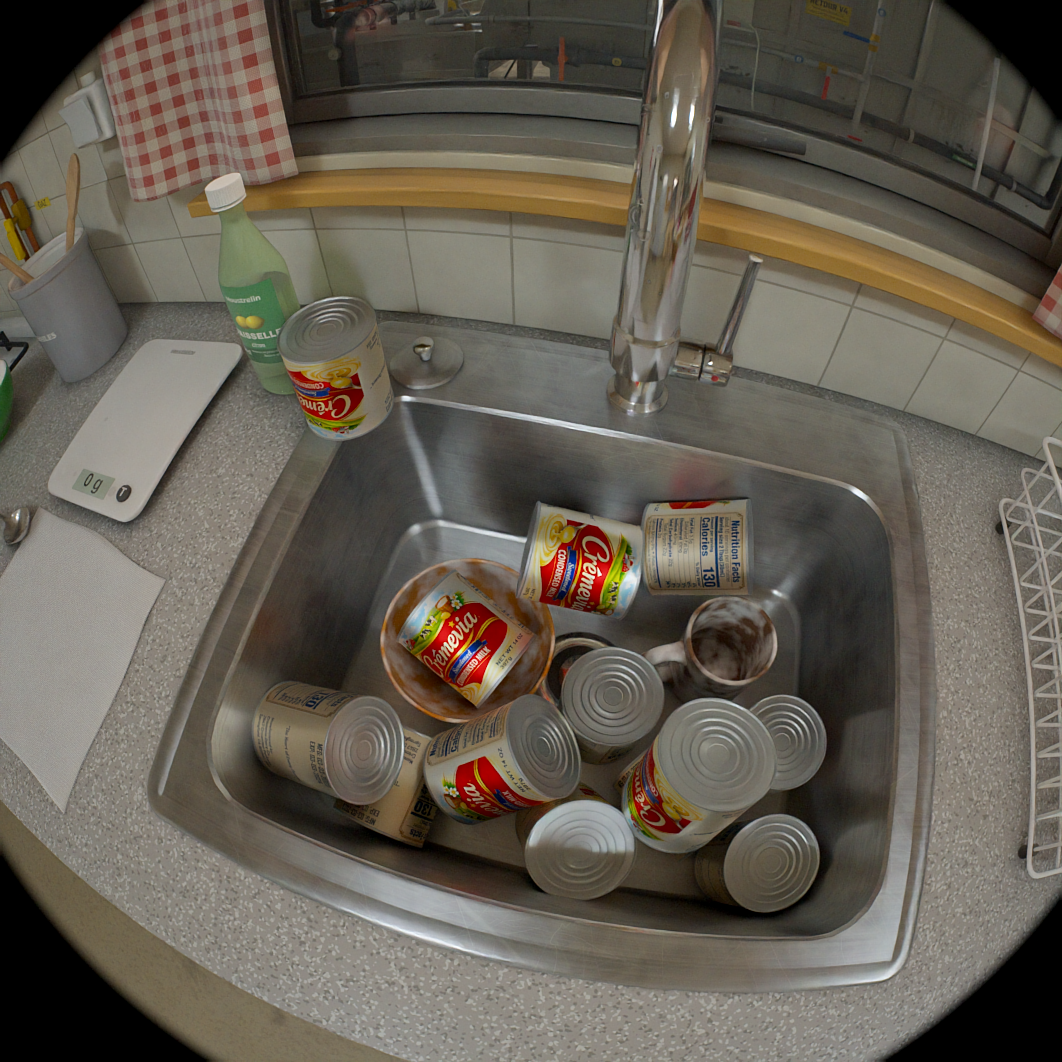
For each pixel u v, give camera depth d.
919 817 0.284
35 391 0.521
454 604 0.453
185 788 0.295
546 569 0.441
